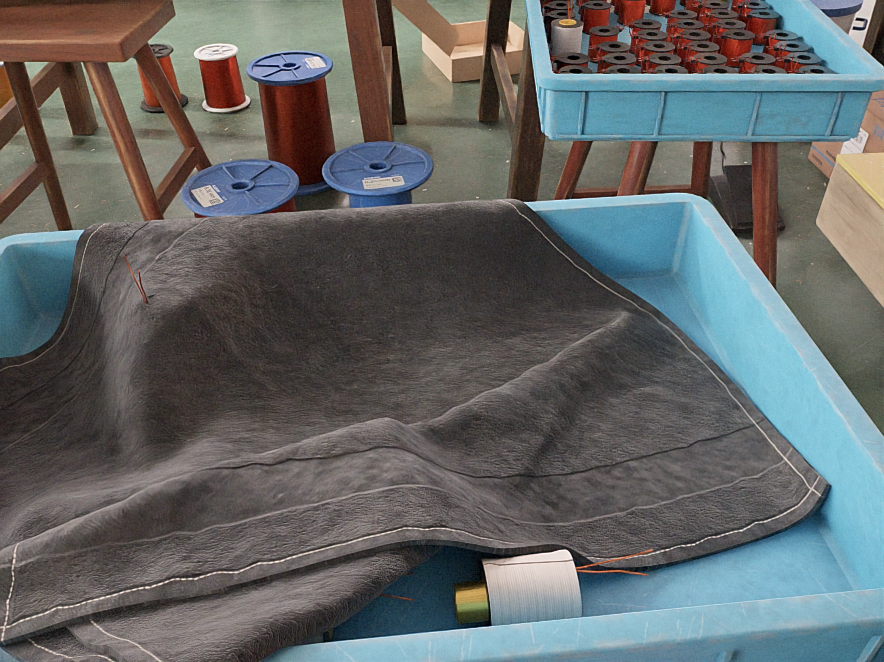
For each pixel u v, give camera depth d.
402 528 0.383
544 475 0.472
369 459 0.428
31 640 0.348
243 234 0.578
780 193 1.819
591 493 0.464
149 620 0.349
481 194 1.838
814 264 1.586
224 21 2.911
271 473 0.420
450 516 0.399
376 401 0.529
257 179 1.333
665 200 0.610
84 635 0.343
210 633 0.320
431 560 0.433
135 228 0.580
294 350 0.553
